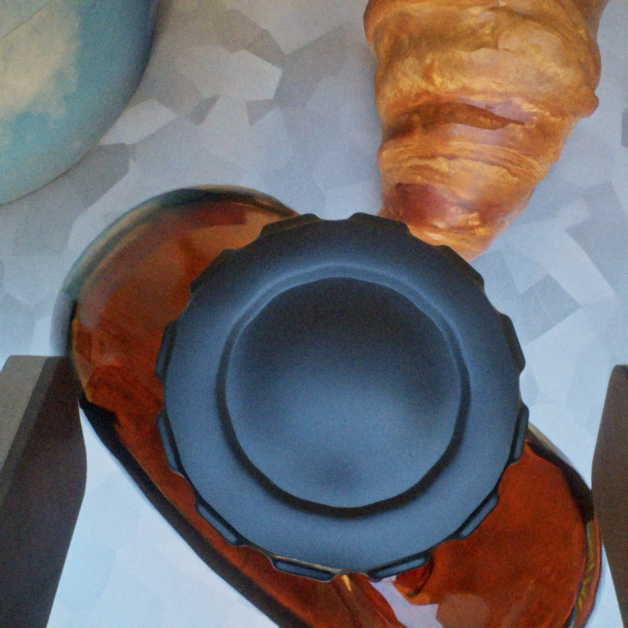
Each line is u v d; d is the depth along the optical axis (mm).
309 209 308
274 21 321
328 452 81
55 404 115
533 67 263
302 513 80
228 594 285
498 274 305
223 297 84
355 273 85
